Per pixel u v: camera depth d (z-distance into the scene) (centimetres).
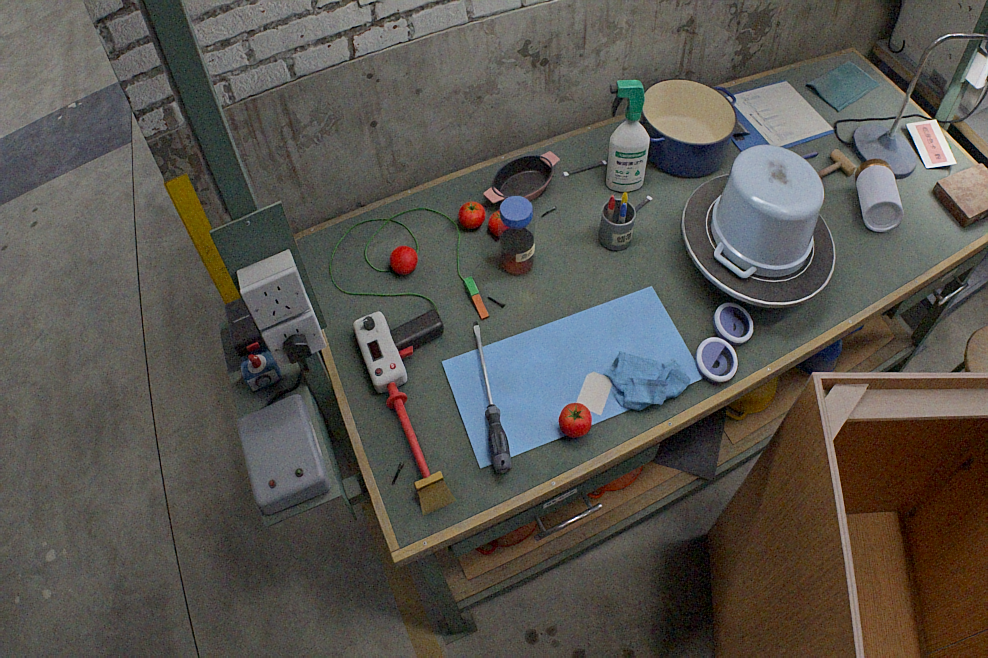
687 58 161.6
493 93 144.7
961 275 166.2
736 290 121.9
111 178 291.2
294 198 141.1
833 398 117.3
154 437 213.5
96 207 280.4
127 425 216.2
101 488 202.6
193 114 72.8
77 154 304.9
